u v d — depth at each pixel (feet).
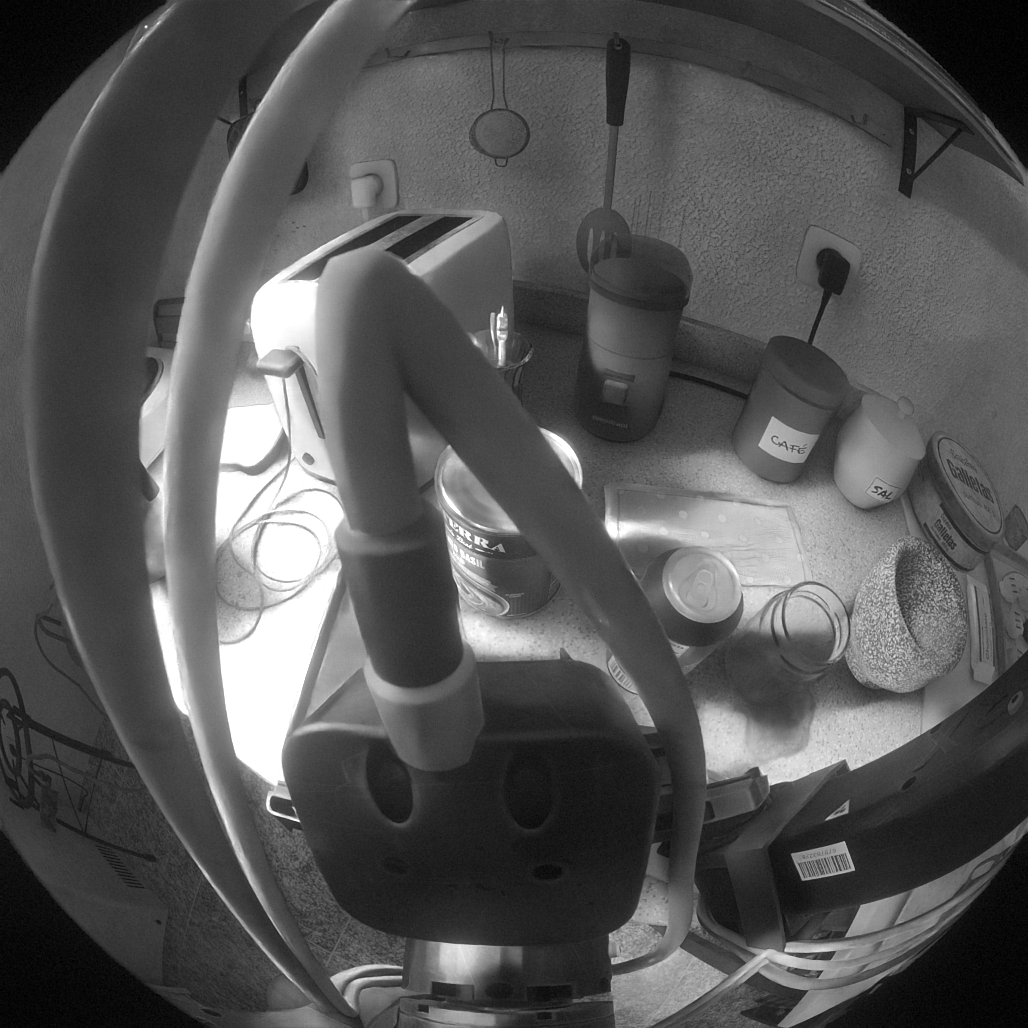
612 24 0.769
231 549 1.148
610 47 0.794
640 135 1.167
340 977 0.168
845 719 0.836
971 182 0.407
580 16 0.768
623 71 0.866
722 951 1.004
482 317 1.225
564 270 1.761
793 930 0.220
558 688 0.181
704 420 1.536
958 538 1.025
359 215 1.807
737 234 1.335
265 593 1.086
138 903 1.087
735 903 0.329
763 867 0.292
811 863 0.251
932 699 0.797
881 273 1.110
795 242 1.238
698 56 0.762
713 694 0.932
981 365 1.017
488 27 0.888
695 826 0.198
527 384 1.636
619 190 1.388
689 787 0.183
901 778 0.216
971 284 0.807
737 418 1.554
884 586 0.771
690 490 1.303
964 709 0.203
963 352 1.060
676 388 1.650
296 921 2.059
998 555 1.086
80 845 1.073
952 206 0.616
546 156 1.363
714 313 1.644
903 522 1.244
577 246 1.510
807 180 1.008
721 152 1.094
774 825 0.336
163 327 2.911
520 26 0.865
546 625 1.059
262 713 0.876
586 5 0.709
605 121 1.164
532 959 0.181
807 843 0.269
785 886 0.273
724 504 1.269
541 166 1.405
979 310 0.854
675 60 0.834
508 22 0.854
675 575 0.698
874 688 0.862
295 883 2.359
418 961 0.186
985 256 0.636
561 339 1.845
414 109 1.289
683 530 1.217
